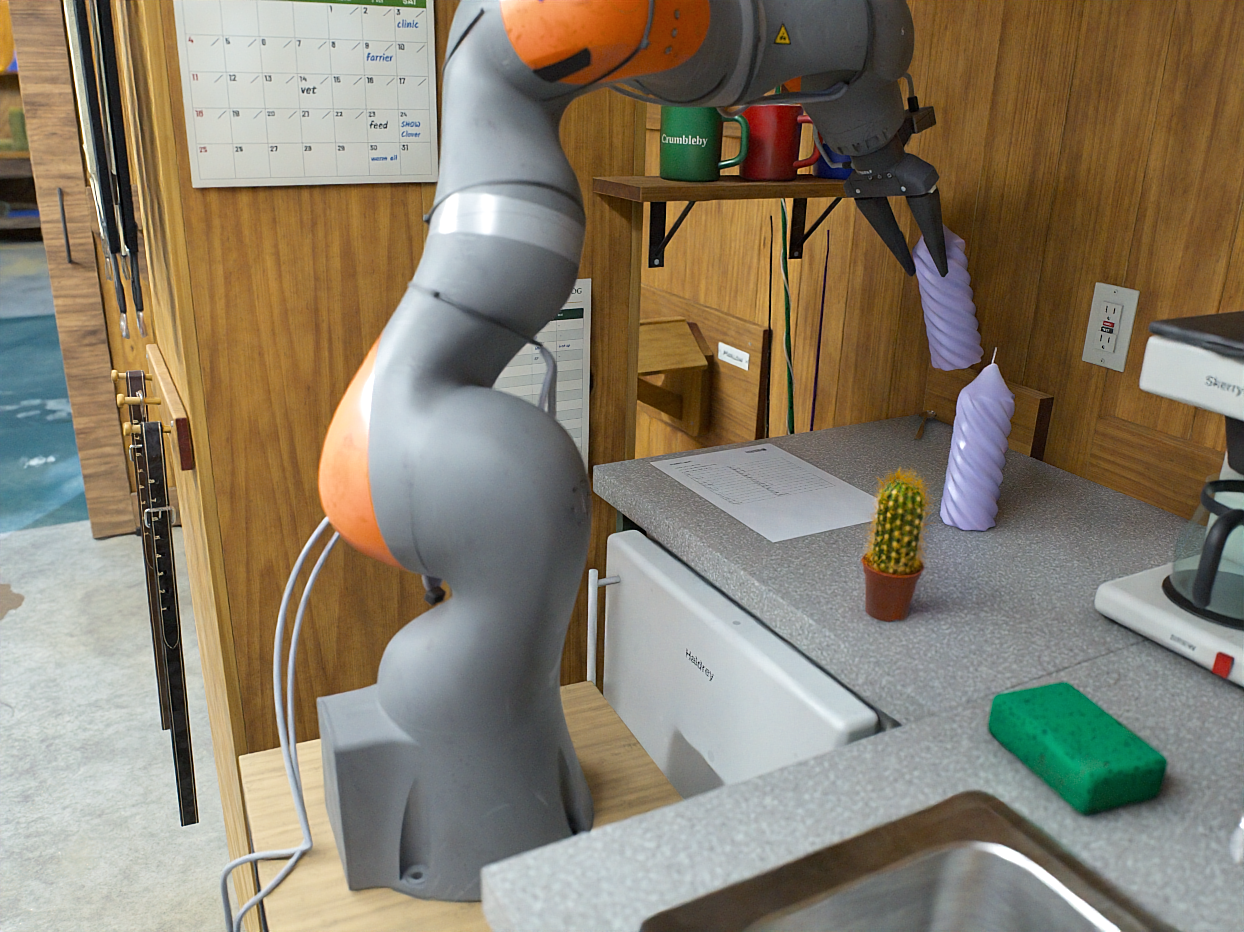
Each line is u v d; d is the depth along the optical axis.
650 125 2.378
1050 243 1.488
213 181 1.114
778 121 1.320
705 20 0.926
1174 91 1.285
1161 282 1.341
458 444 0.818
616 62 0.869
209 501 1.233
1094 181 1.408
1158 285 1.346
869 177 1.247
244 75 1.094
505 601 0.846
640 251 1.402
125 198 1.119
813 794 0.780
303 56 1.116
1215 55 1.231
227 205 1.135
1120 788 0.759
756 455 1.497
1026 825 0.746
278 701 0.996
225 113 1.098
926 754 0.831
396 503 0.827
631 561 1.325
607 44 0.843
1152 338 0.953
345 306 1.235
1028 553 1.204
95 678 2.523
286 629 1.335
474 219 0.844
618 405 1.466
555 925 0.650
